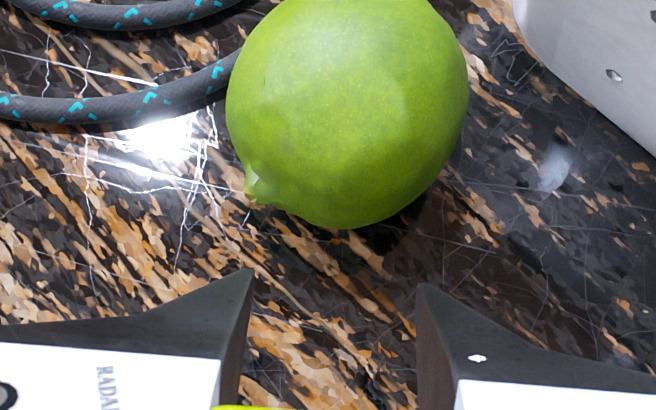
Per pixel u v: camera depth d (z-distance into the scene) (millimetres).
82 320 151
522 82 289
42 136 273
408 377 258
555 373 146
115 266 262
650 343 265
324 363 257
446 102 231
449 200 275
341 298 263
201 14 284
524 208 276
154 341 144
